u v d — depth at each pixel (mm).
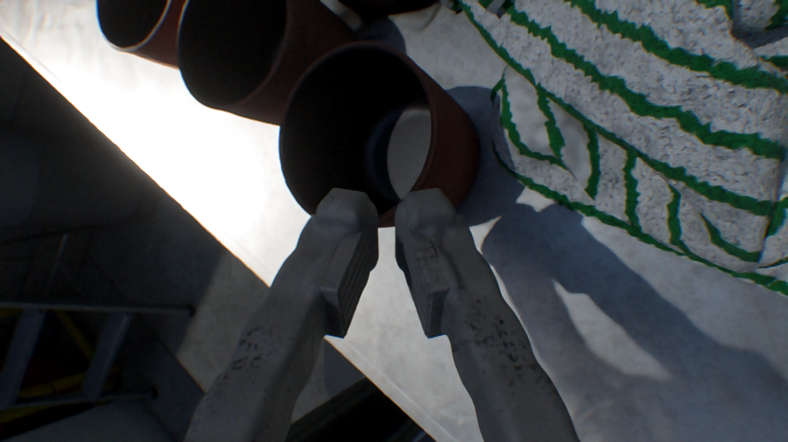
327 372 1037
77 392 1696
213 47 255
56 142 1444
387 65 200
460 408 244
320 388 1366
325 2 289
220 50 259
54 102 1550
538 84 193
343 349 280
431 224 134
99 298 1926
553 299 222
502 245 234
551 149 192
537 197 226
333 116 228
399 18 263
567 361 218
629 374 206
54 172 1379
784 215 163
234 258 1543
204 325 1612
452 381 246
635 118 155
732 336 188
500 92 223
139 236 1796
